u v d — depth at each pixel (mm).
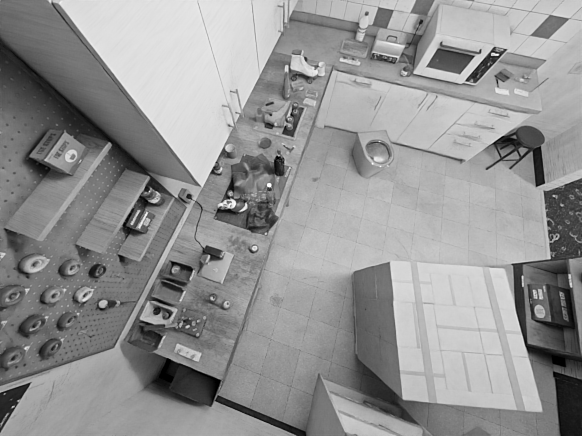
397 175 2714
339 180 2688
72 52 464
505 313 1348
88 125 732
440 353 1274
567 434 1785
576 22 1751
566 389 1869
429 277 1425
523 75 2046
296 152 1749
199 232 1514
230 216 1552
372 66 2099
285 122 1753
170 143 727
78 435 1138
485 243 2410
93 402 1191
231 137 1801
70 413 1057
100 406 1257
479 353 1280
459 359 1263
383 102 2335
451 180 2689
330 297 2212
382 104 2360
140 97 568
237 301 1357
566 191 2637
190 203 1549
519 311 2128
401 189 2645
